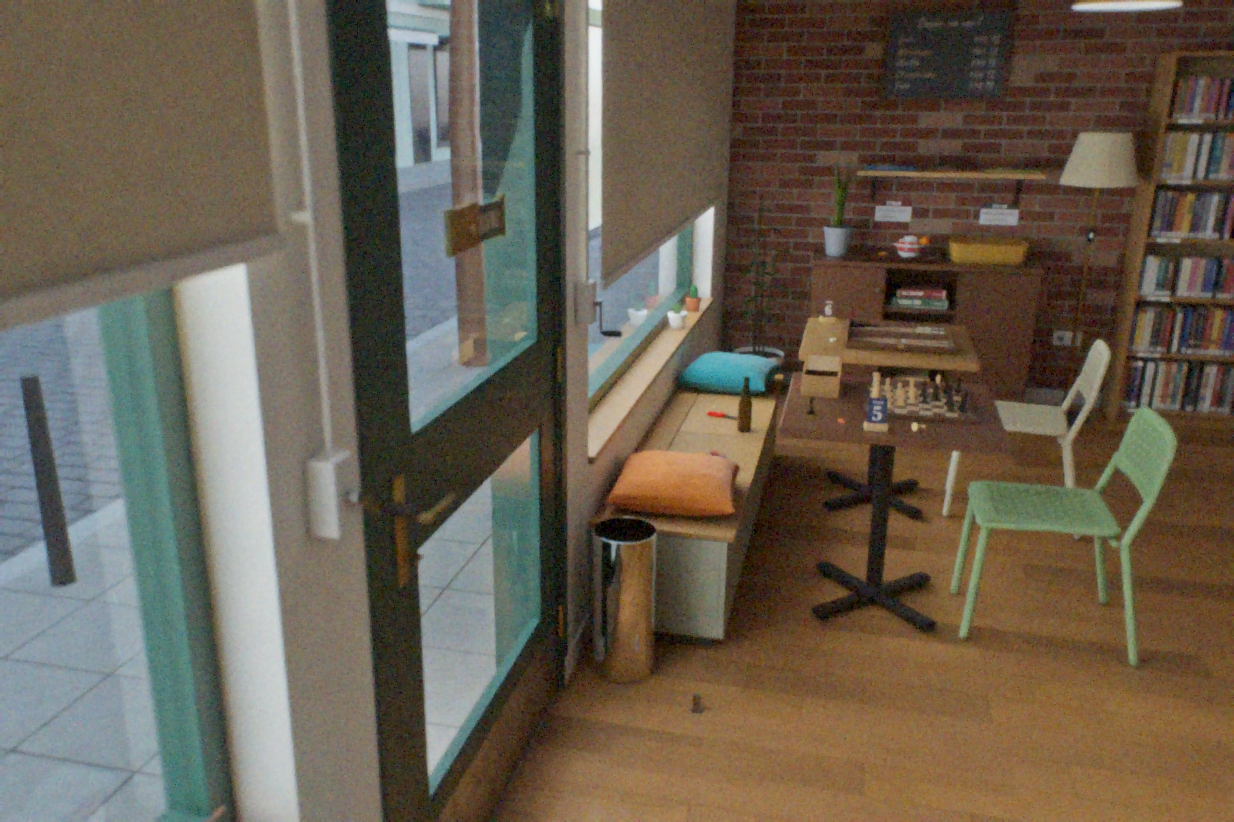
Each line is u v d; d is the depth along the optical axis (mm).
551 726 3009
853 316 5825
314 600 1627
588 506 3367
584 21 2869
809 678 3261
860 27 5767
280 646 1543
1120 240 5766
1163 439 3286
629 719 3044
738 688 3204
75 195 1010
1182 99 5261
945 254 5988
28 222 957
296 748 1611
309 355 1552
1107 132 5460
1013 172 5579
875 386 3444
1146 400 5720
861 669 3314
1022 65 5629
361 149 1657
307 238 1520
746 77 5990
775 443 5402
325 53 1531
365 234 1693
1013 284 5570
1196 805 2710
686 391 4830
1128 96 5552
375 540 1804
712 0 4803
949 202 5921
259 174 1311
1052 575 3965
